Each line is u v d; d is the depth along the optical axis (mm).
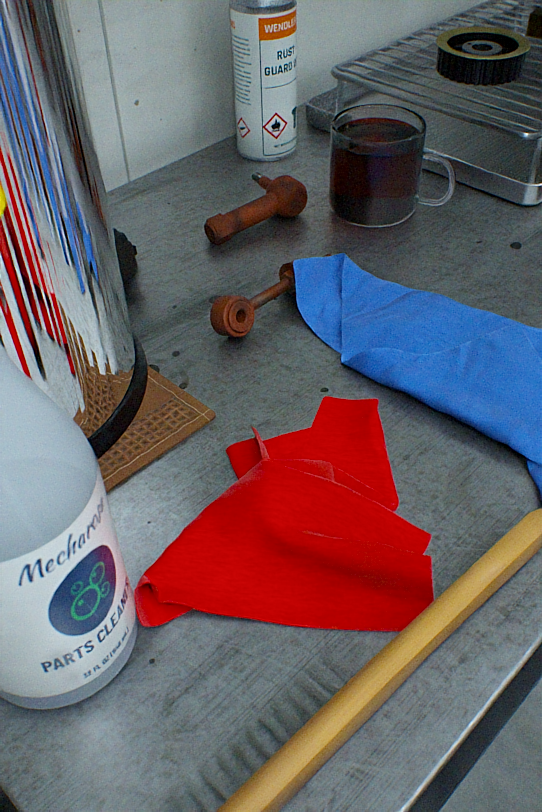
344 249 697
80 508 320
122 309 515
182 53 780
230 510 454
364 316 611
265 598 435
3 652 349
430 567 413
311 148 846
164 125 807
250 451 513
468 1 1093
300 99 938
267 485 453
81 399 484
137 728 384
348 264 652
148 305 642
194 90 814
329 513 447
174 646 416
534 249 690
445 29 927
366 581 427
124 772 369
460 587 412
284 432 531
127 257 637
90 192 439
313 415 543
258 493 449
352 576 428
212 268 680
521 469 502
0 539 299
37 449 300
